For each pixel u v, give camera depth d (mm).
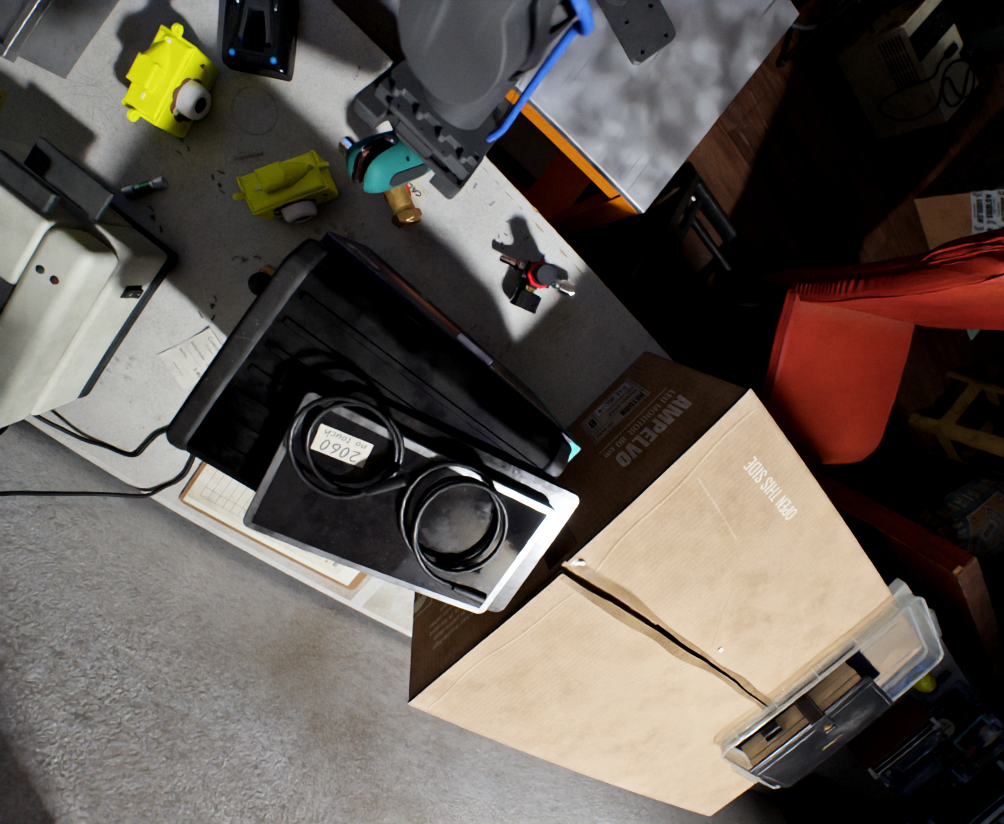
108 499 532
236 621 539
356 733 533
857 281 790
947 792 1450
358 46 440
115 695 374
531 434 377
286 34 405
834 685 598
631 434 509
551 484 379
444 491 348
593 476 510
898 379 1078
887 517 1120
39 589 391
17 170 313
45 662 349
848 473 1817
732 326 1244
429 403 344
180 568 538
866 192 1379
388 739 559
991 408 1719
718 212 1228
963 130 1366
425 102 260
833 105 1257
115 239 382
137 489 558
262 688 493
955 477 2002
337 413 312
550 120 490
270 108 445
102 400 511
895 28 996
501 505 343
